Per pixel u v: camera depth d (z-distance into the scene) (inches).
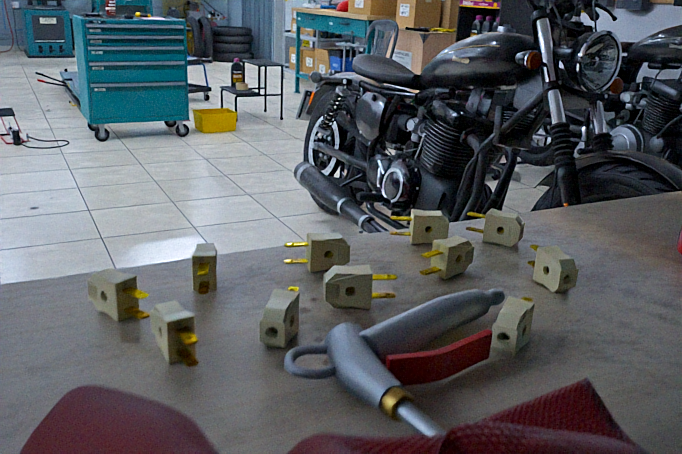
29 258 105.83
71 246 111.24
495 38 87.95
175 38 180.15
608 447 9.69
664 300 17.86
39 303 16.22
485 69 89.29
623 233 22.85
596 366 14.51
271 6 362.18
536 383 13.78
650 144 131.21
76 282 17.42
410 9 210.03
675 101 126.67
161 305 14.25
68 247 110.78
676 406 13.20
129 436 7.68
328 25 246.66
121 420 8.11
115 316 15.47
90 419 8.21
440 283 18.31
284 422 12.20
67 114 216.85
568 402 11.29
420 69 202.05
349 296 16.45
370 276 16.29
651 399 13.40
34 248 109.78
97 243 112.97
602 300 17.70
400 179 100.49
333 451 8.24
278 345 14.52
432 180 98.05
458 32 201.80
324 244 18.43
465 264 18.97
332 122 122.33
